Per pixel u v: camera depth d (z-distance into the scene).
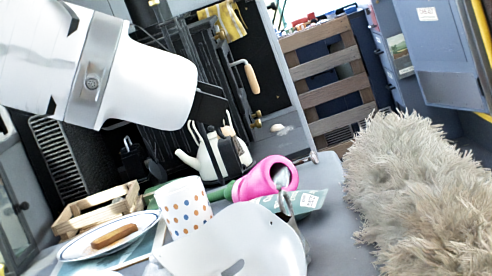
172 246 0.976
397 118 1.236
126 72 0.497
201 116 0.523
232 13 2.745
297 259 0.928
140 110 0.505
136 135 2.888
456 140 4.002
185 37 1.933
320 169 1.437
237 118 2.336
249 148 2.500
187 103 0.507
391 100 4.369
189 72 0.517
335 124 4.281
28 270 1.492
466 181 0.909
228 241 0.985
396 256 0.857
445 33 3.458
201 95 0.520
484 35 3.179
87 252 1.419
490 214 0.787
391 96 4.365
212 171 2.147
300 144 2.295
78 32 0.493
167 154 2.360
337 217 1.148
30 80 0.488
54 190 2.260
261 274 0.955
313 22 4.406
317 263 1.004
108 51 0.495
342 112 4.269
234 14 2.751
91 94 0.496
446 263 0.729
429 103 3.891
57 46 0.487
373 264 0.930
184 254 0.976
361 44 4.311
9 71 0.484
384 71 4.333
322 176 1.387
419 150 1.072
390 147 1.085
